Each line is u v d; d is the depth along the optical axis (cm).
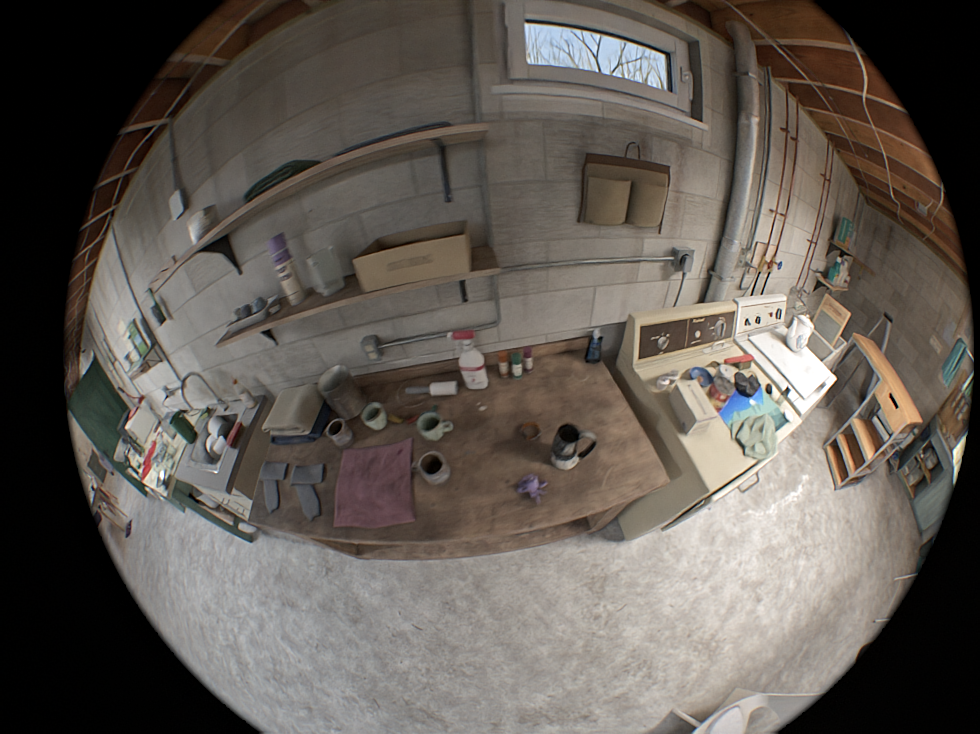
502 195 71.3
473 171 64.7
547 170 68.3
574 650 70.4
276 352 84.4
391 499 66.3
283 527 51.6
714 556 94.2
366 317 87.1
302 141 42.3
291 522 54.0
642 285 102.9
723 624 57.7
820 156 54.1
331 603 79.0
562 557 114.1
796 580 53.1
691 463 65.2
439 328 97.5
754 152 54.8
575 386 99.6
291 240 60.8
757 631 41.9
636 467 71.5
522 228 79.5
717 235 91.4
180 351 60.3
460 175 64.7
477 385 99.6
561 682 55.2
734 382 85.6
